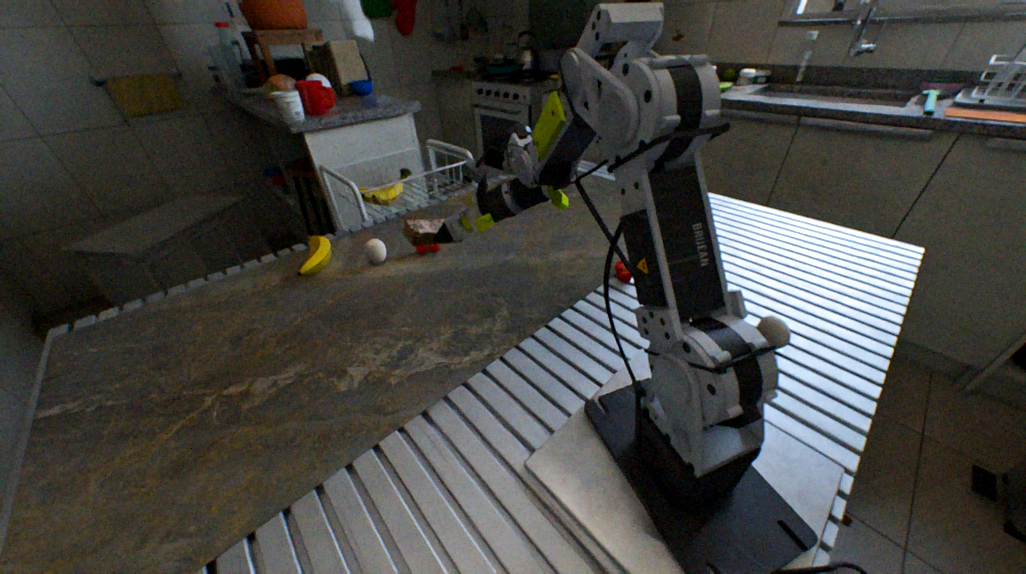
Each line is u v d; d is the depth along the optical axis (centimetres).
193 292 70.5
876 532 95.7
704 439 32.4
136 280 160.9
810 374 49.6
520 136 56.1
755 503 34.8
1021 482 96.1
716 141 152.8
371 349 56.2
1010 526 93.4
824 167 130.6
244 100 147.6
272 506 38.0
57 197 172.7
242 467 41.5
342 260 78.4
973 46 129.9
